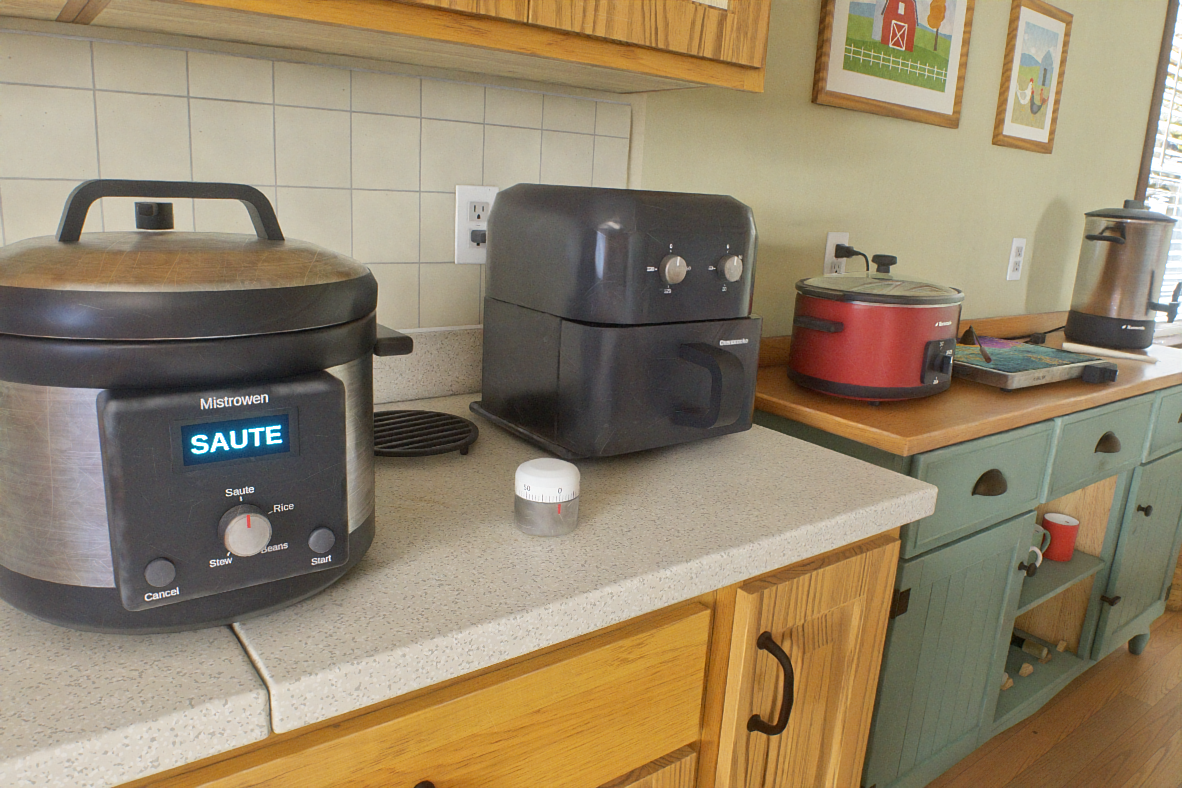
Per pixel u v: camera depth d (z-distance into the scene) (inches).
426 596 25.90
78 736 18.38
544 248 37.58
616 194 35.80
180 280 20.23
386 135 44.18
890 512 36.69
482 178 48.19
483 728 26.01
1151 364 78.85
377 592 25.95
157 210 26.39
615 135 53.12
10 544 21.42
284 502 21.99
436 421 42.56
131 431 19.30
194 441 20.20
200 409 20.15
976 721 66.40
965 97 76.26
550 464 31.31
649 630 29.74
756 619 33.41
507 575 27.62
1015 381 61.29
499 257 40.78
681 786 33.02
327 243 43.62
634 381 36.94
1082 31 86.92
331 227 43.55
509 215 39.91
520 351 40.28
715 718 34.68
